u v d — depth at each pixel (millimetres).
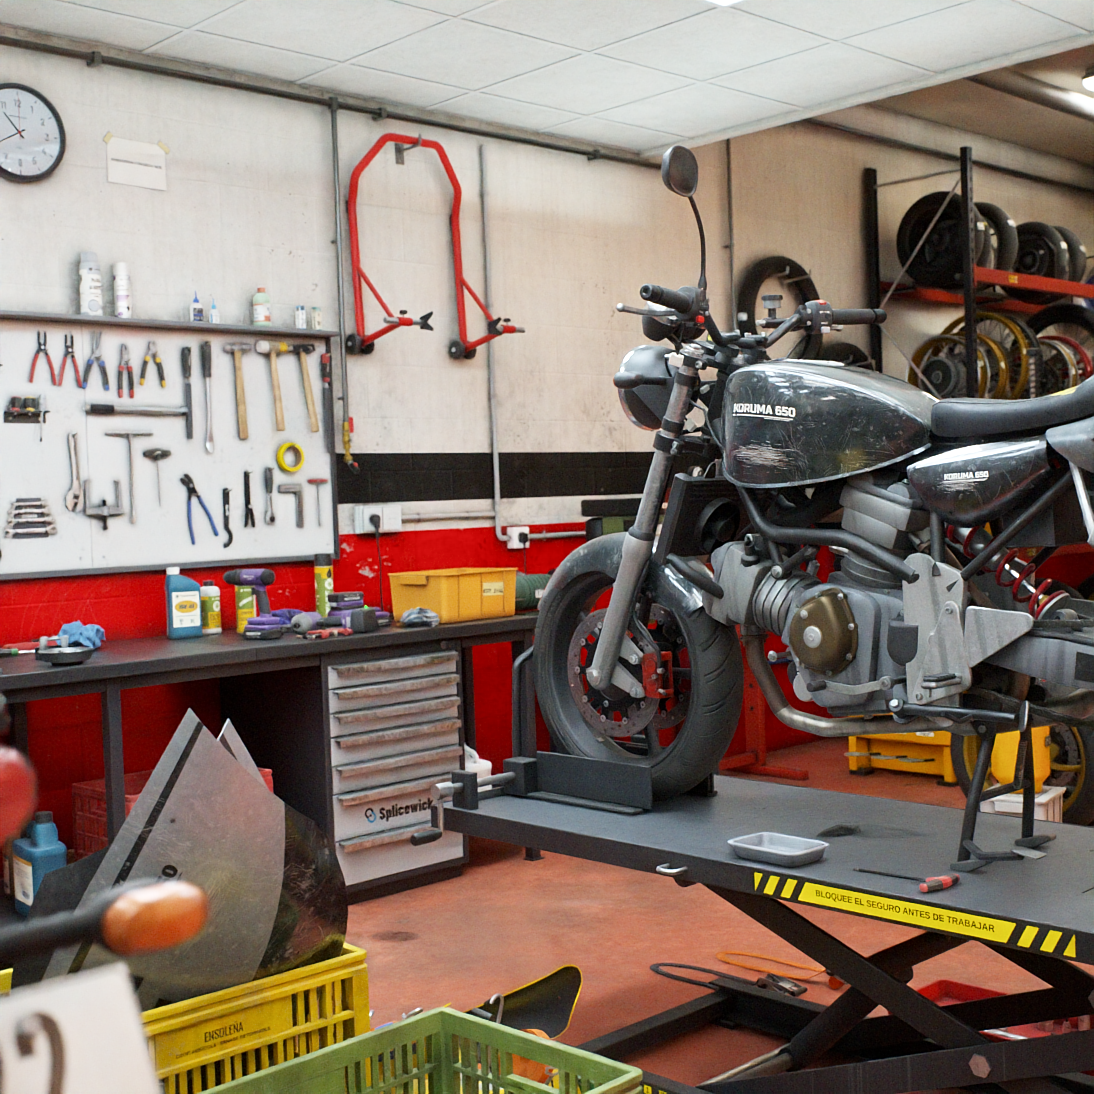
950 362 7591
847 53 5237
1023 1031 3418
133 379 4871
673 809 3259
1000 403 2558
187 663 4261
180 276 5033
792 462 2846
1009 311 8825
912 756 6492
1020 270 8338
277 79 5290
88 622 4798
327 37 4851
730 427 2929
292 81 5333
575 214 6340
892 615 2788
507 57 5141
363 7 4573
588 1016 3635
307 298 5390
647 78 5459
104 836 4388
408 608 5132
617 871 5039
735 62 5297
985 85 6864
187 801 1986
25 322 4633
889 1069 2646
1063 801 5321
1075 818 4997
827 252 7598
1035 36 5122
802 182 7453
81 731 4781
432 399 5793
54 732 4717
